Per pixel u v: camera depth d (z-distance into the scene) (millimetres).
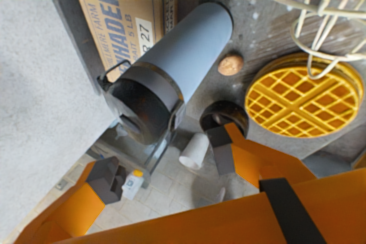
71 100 522
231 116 378
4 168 426
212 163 2376
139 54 375
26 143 450
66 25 402
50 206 71
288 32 279
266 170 56
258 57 330
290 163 56
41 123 465
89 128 649
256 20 288
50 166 556
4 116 379
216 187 2197
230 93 425
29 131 444
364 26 234
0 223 480
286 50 299
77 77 506
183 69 193
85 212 79
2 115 374
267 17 278
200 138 2221
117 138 2265
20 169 466
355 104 271
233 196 2150
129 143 2455
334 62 166
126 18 323
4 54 334
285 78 295
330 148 1494
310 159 1698
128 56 397
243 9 285
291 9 257
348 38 250
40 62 399
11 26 326
